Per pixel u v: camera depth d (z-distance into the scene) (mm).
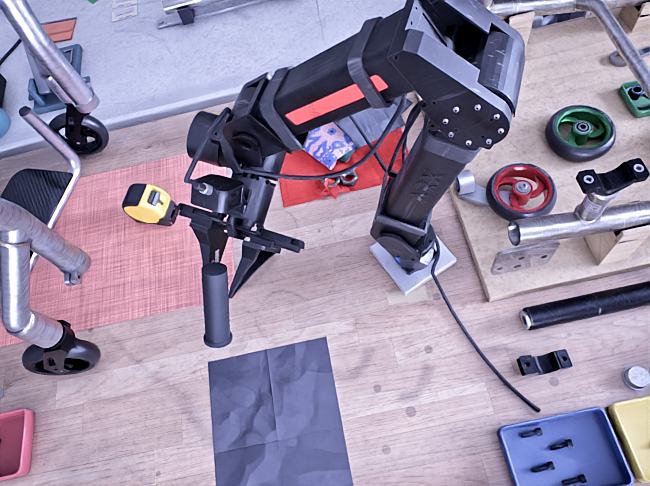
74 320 791
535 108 821
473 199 752
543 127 802
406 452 637
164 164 907
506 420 636
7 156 1006
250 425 680
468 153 454
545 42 881
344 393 681
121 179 907
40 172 914
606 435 607
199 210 642
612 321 670
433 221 777
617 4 813
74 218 883
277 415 680
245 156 566
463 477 614
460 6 384
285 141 522
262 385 702
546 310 659
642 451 596
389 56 361
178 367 733
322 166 853
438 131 443
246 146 552
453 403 654
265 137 530
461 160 466
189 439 684
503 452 613
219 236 638
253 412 687
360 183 827
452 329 698
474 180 734
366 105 441
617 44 715
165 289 792
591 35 872
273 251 612
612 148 767
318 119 481
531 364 637
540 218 598
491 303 706
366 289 743
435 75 364
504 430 627
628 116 788
